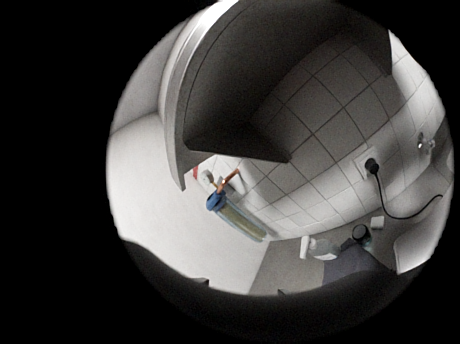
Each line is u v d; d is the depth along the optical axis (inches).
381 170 8.10
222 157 14.16
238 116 7.42
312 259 12.95
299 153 10.47
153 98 10.70
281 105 8.54
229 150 6.22
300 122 8.88
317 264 11.44
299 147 10.16
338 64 4.96
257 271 17.92
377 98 5.13
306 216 15.18
